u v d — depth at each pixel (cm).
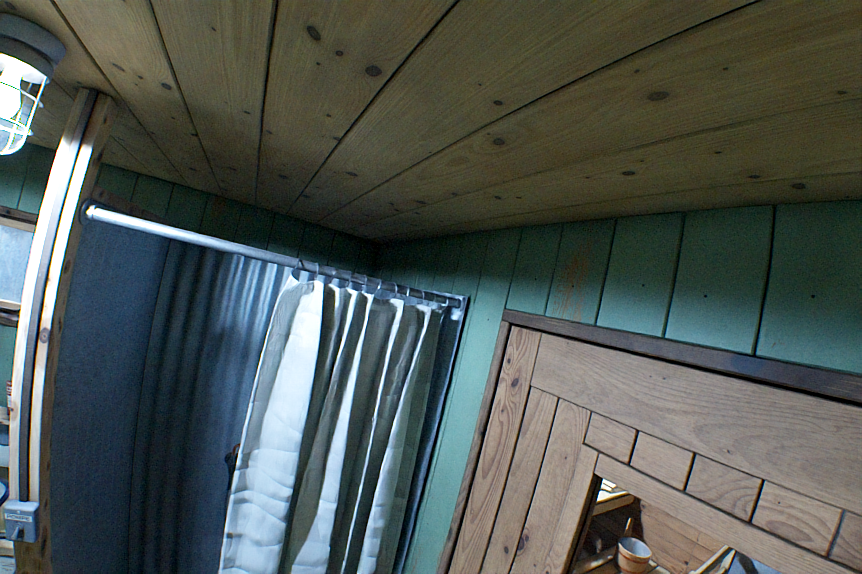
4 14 28.5
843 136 24.5
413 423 100.9
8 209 98.6
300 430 78.6
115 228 75.1
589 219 69.0
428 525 92.3
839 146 25.9
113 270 80.7
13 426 48.3
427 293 96.0
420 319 96.7
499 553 69.9
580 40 25.9
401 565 98.5
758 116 27.1
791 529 31.8
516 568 65.1
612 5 21.7
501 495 73.5
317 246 163.2
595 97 32.6
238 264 145.1
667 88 28.2
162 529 134.0
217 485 146.2
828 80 20.1
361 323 85.7
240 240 145.7
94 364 76.0
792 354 36.2
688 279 49.8
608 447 56.0
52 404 55.4
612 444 55.5
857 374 29.9
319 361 81.1
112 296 81.9
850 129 23.4
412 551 95.8
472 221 94.1
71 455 67.3
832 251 34.0
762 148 31.2
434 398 101.7
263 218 149.6
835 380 31.4
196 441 141.9
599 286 63.9
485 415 82.6
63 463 62.1
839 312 32.5
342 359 85.8
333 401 86.0
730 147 33.1
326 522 84.5
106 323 81.3
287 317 81.5
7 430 102.0
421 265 131.5
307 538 83.7
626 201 55.5
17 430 48.7
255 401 77.6
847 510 27.7
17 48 30.8
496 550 70.8
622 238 61.5
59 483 60.9
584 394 62.0
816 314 34.6
